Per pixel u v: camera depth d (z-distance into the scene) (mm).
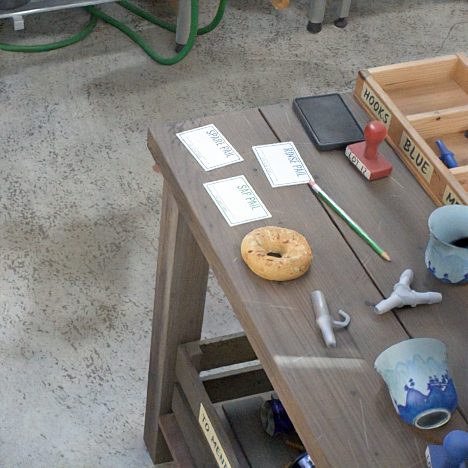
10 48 3078
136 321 2360
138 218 2592
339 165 1599
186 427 1893
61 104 2913
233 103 2907
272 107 1699
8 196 2653
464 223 1422
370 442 1250
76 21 3197
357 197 1548
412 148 1570
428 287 1422
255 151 1621
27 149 2780
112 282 2444
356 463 1230
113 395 2218
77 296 2415
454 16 3193
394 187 1563
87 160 2747
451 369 1325
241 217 1520
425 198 1545
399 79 1700
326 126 1644
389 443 1249
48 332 2341
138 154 2761
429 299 1389
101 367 2270
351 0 3261
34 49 3074
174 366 1914
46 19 3207
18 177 2703
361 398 1295
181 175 1587
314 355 1343
